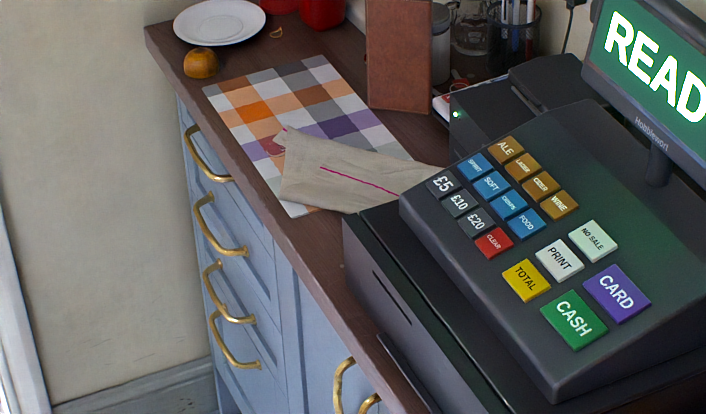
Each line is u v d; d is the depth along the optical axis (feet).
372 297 5.345
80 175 7.826
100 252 8.192
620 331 4.567
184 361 8.972
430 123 6.506
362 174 6.183
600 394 4.580
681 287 4.615
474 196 5.215
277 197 6.100
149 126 7.839
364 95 6.720
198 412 9.204
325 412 6.746
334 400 5.841
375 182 6.134
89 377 8.707
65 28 7.260
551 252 4.882
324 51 7.060
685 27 4.648
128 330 8.624
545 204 5.053
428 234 5.167
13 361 8.306
